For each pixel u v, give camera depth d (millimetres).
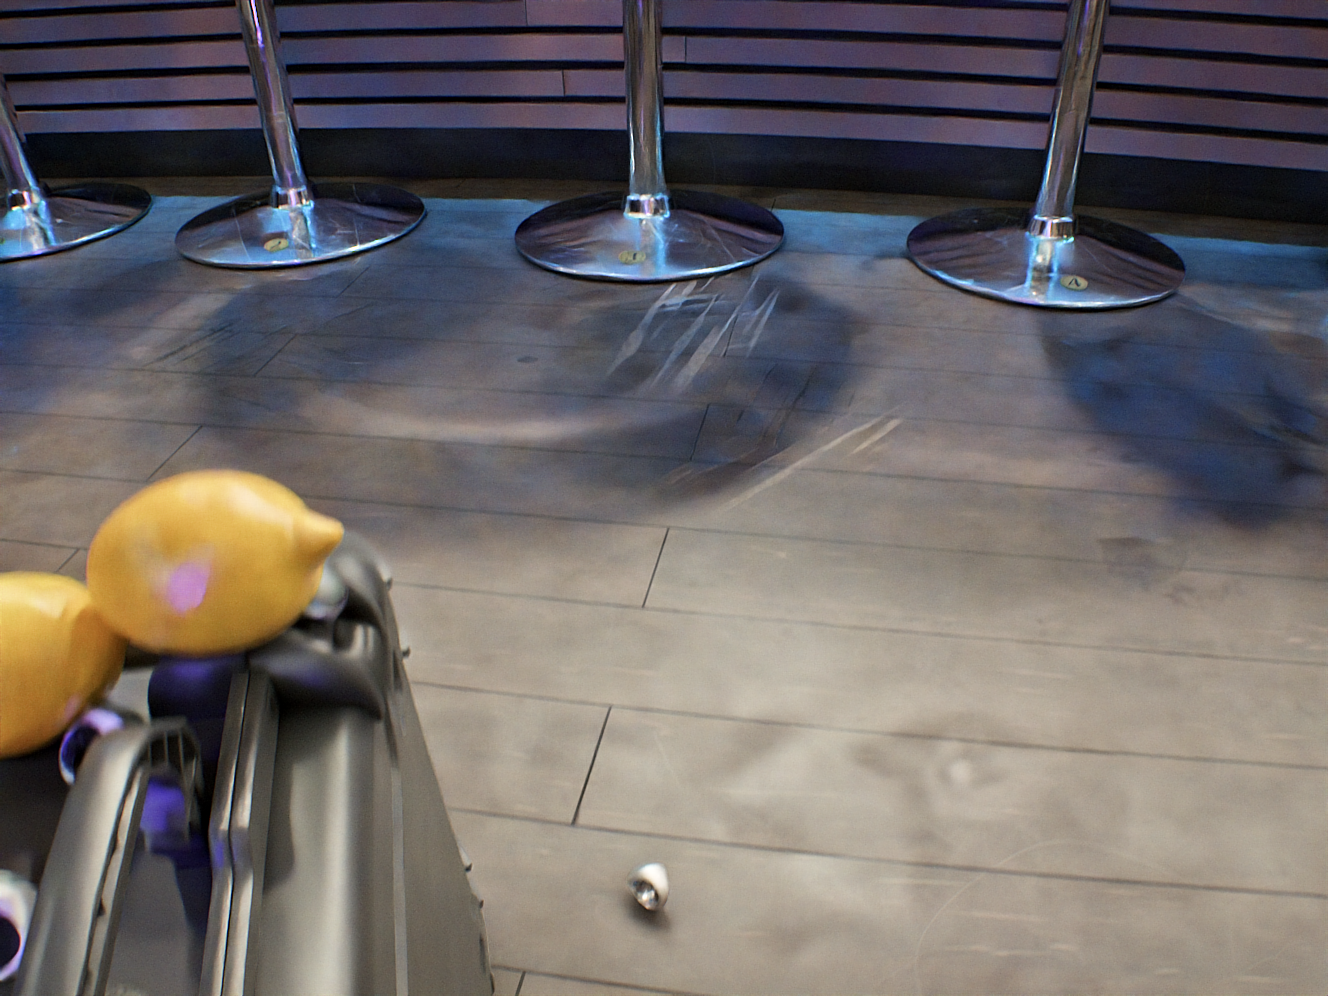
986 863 675
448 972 409
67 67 1764
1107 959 612
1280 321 1339
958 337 1299
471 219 1668
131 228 1700
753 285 1433
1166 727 768
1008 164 1676
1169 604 883
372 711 356
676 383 1210
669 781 740
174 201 1807
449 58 1664
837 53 1566
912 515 995
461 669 836
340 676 343
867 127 1634
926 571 927
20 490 1055
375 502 1026
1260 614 868
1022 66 1531
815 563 939
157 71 1766
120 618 304
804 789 732
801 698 804
